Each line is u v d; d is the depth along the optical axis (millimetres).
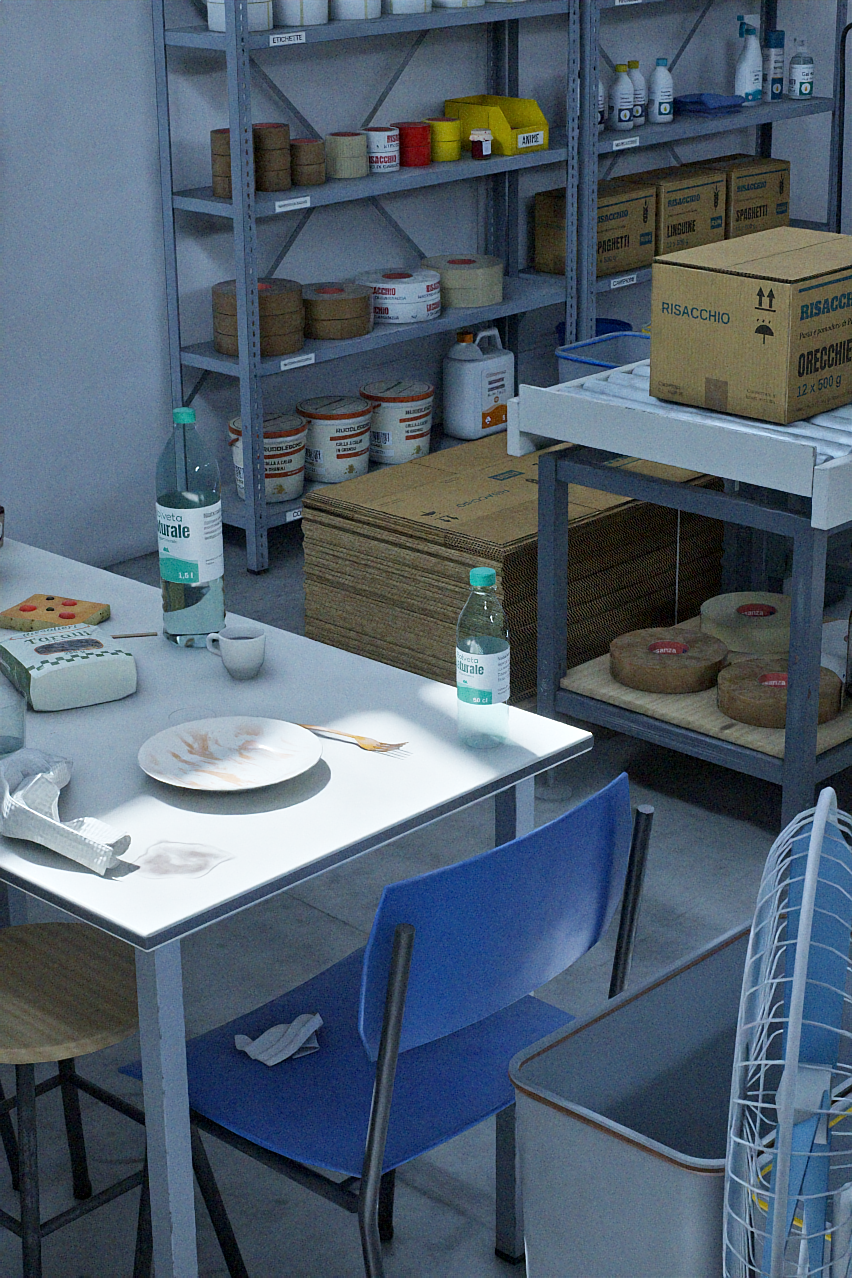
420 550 4476
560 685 4321
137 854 2479
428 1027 2368
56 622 3112
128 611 3208
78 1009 2731
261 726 2762
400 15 5653
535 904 2419
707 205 6696
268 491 5722
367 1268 2399
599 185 6531
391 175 5734
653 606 4716
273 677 2965
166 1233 2517
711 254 4063
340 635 4700
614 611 4615
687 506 3977
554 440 4230
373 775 2668
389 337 5800
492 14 5802
